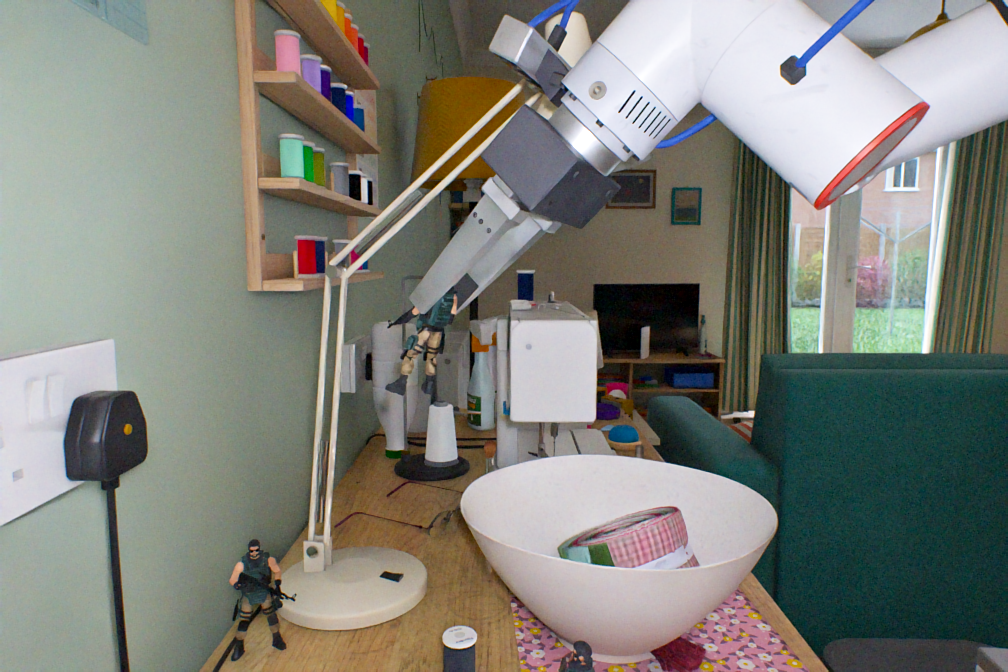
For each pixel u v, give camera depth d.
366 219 1.405
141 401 0.539
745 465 1.686
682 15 0.418
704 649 0.608
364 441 1.388
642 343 4.377
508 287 4.716
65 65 0.449
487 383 1.408
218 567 0.685
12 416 0.365
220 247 0.687
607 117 0.441
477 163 1.672
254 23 0.738
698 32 0.416
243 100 0.735
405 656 0.616
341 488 1.061
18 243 0.405
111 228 0.499
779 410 1.687
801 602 1.708
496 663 0.605
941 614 1.712
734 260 4.581
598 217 4.662
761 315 4.657
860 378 1.646
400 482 1.089
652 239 4.679
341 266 0.697
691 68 0.429
